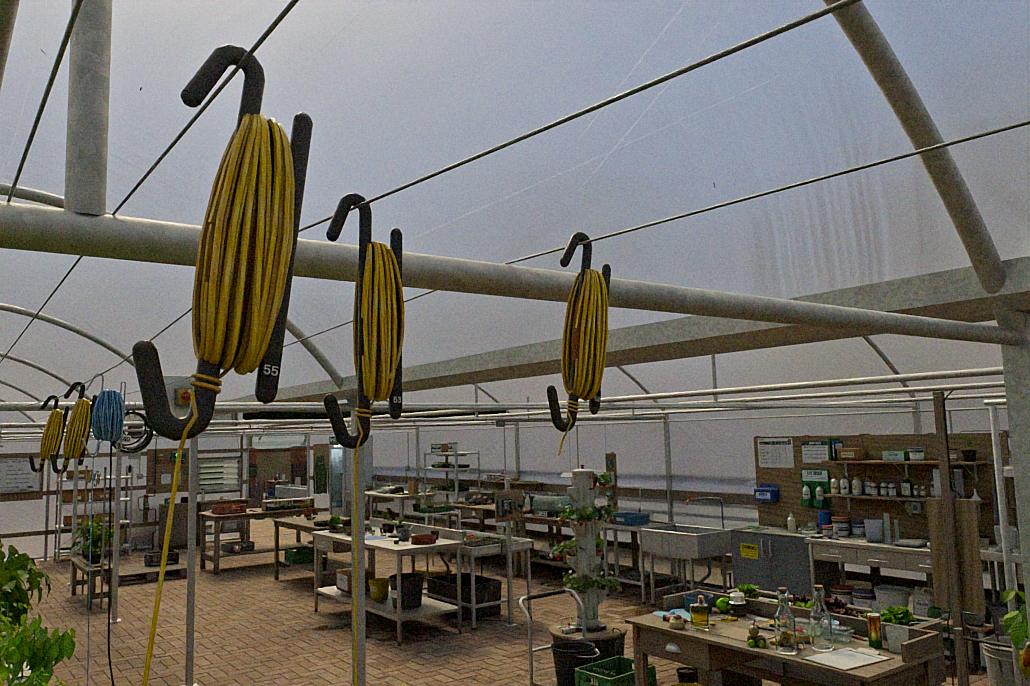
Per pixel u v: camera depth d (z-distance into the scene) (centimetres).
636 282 95.1
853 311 121.4
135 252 62.7
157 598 31.4
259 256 35.0
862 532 727.7
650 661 649.6
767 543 768.2
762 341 199.3
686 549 821.5
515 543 807.4
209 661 687.5
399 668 649.7
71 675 655.9
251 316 34.9
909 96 138.5
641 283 95.5
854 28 132.8
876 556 672.7
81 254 61.3
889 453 704.8
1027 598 152.4
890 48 135.3
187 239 64.6
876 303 172.6
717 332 207.1
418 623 804.9
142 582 1084.3
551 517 1015.1
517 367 278.0
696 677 591.8
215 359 34.0
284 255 35.9
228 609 898.1
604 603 874.7
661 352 225.8
